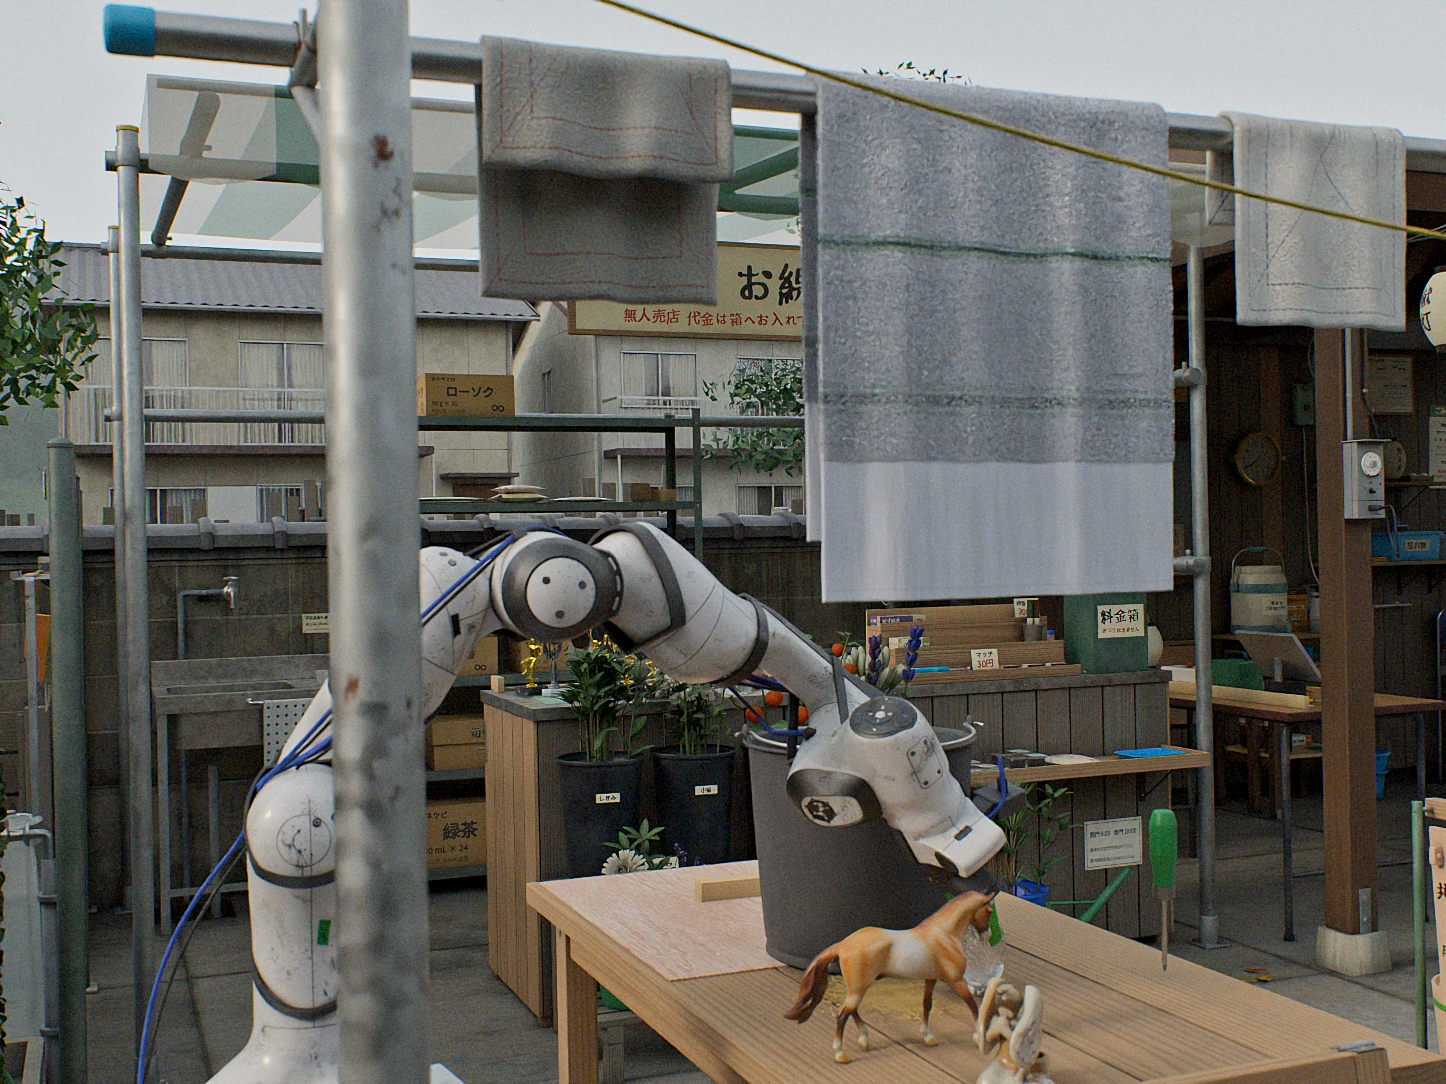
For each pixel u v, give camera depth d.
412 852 0.825
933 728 2.088
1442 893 2.920
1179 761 4.659
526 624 1.527
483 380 5.854
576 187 1.176
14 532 5.573
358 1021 0.816
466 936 5.172
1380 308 1.415
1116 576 1.320
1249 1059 1.556
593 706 3.925
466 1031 4.160
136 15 1.035
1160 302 1.328
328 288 0.822
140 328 3.729
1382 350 7.779
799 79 1.216
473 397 5.838
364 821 0.814
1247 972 4.568
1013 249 1.288
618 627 1.672
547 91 1.130
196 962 4.913
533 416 6.237
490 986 4.580
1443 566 7.917
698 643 1.624
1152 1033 1.642
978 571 1.260
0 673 5.587
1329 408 4.576
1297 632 7.370
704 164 1.179
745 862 2.545
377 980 0.814
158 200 4.970
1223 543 7.411
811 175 1.250
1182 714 7.235
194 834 5.816
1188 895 5.549
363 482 0.814
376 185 0.816
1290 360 7.566
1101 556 1.312
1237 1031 1.643
